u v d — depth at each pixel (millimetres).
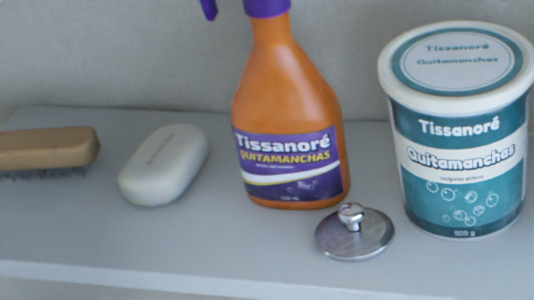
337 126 781
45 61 922
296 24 857
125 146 897
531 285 748
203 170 866
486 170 740
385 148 877
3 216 833
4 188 861
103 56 909
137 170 820
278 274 768
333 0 837
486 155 731
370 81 884
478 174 740
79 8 878
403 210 816
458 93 701
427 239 790
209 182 853
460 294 745
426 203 767
